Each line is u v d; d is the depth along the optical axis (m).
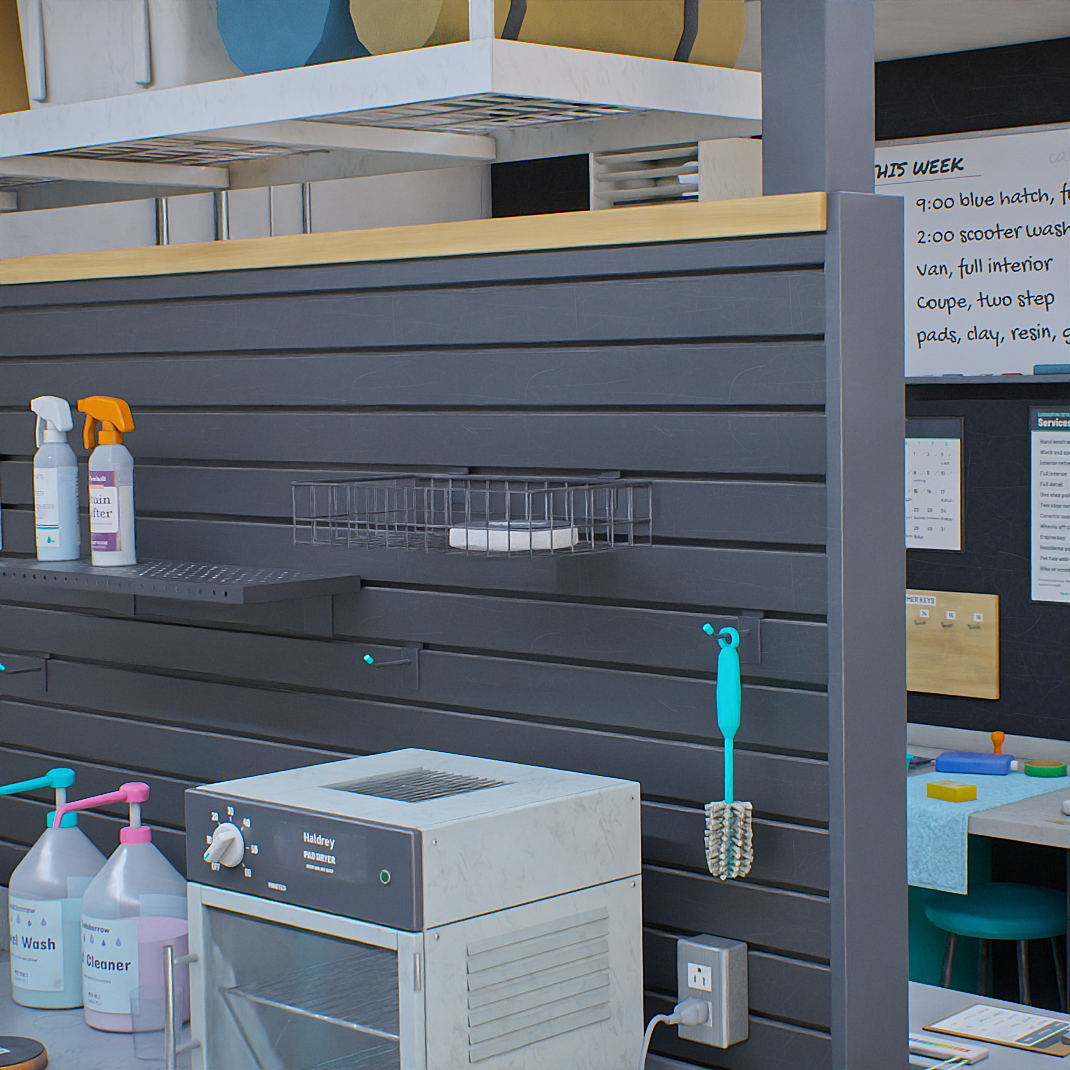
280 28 2.751
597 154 5.646
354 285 2.988
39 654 3.561
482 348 2.852
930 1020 3.173
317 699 3.096
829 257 2.457
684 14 2.805
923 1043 3.026
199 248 3.188
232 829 2.535
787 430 2.512
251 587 2.882
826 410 2.474
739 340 2.568
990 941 5.326
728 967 2.575
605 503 2.703
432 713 2.940
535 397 2.775
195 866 2.599
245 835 2.532
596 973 2.555
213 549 3.232
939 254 5.294
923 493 5.375
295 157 3.603
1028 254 5.132
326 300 3.029
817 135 2.476
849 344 2.466
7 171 3.419
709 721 2.618
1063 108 5.060
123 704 3.406
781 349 2.510
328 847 2.434
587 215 2.680
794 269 2.508
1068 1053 3.004
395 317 2.938
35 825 3.590
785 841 2.553
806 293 2.482
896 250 2.521
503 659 2.849
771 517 2.535
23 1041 3.064
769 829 2.567
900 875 2.575
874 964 2.546
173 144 3.393
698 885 2.646
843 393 2.462
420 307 2.904
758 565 2.553
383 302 2.952
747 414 2.567
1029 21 4.795
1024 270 5.141
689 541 2.639
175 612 3.303
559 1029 2.512
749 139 5.521
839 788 2.496
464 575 2.881
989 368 5.221
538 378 2.769
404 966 2.363
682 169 5.446
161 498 3.308
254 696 3.190
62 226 5.305
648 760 2.687
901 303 2.532
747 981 2.602
